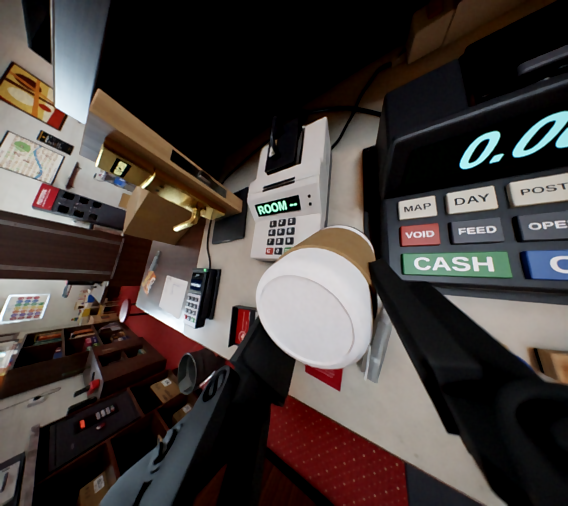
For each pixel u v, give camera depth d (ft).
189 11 0.797
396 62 0.831
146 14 0.815
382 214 0.598
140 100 1.054
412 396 0.536
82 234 3.344
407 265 0.501
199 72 1.044
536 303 0.440
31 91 9.126
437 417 0.495
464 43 0.681
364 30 0.816
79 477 2.530
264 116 1.302
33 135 9.240
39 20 9.313
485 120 0.360
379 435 0.559
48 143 9.718
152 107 1.120
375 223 0.712
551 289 0.356
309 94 1.122
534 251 0.371
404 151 0.455
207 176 0.921
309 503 2.234
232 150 1.665
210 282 1.228
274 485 2.402
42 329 9.462
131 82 1.008
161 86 1.141
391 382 0.573
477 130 0.373
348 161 0.870
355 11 0.760
